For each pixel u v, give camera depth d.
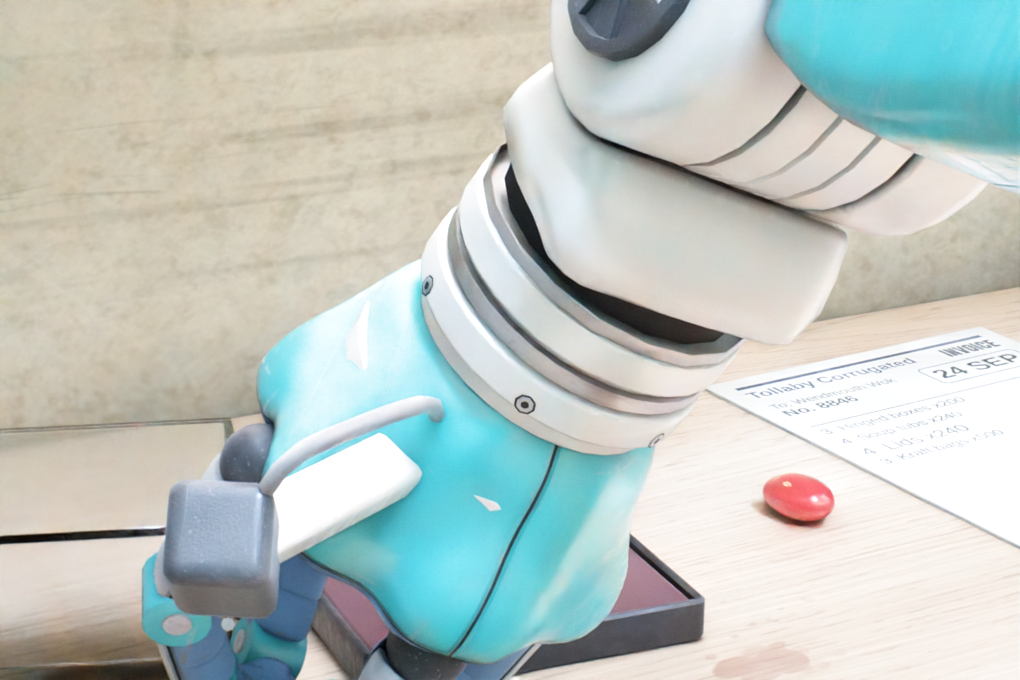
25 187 0.819
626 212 0.406
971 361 0.963
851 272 1.023
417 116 0.894
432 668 0.445
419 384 0.435
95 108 0.826
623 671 0.690
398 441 0.434
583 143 0.406
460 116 0.904
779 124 0.389
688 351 0.433
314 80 0.868
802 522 0.802
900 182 0.405
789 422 0.890
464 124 0.905
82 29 0.816
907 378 0.941
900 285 1.039
